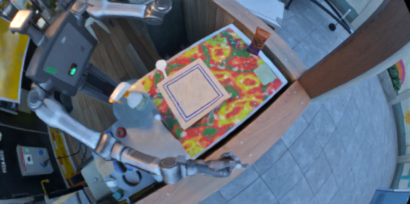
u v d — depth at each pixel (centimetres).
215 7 88.9
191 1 108.1
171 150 62.7
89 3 44.4
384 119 133.9
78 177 124.8
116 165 61.3
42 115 35.0
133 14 56.2
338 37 192.9
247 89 67.9
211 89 68.6
